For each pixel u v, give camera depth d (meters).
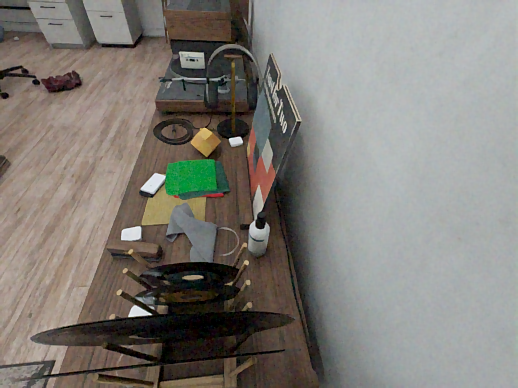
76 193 1.558
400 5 0.272
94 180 1.644
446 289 0.224
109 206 1.503
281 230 0.613
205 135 0.760
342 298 0.436
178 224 0.595
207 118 0.956
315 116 0.544
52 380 0.925
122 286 0.497
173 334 0.317
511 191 0.171
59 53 3.123
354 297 0.393
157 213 0.624
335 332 0.470
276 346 0.441
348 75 0.392
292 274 0.532
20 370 0.935
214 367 0.414
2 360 0.957
